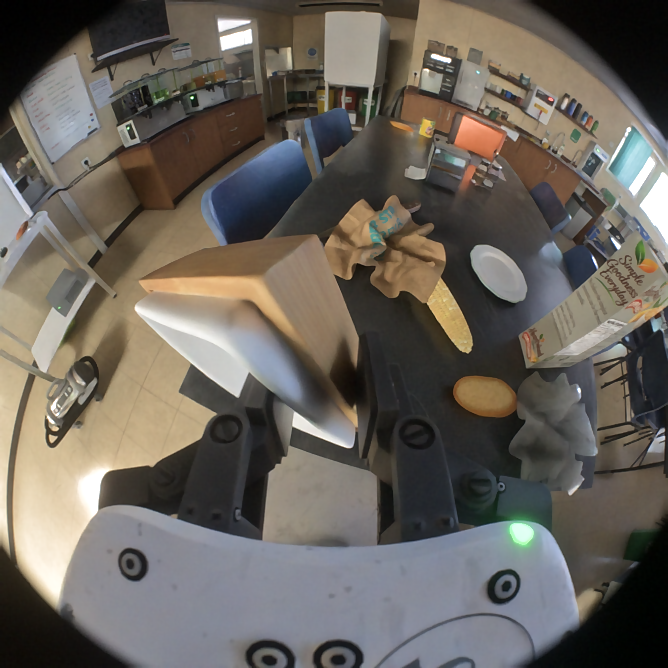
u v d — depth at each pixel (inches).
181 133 51.57
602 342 8.77
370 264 14.15
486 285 15.98
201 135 60.19
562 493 28.31
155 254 57.55
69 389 29.03
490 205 23.27
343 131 37.43
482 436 11.57
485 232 20.19
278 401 2.56
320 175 23.39
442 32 32.54
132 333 45.72
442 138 36.26
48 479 23.99
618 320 6.18
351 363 3.79
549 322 11.30
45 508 18.82
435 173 22.03
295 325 2.10
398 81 97.40
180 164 59.40
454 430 11.85
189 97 52.42
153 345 44.57
